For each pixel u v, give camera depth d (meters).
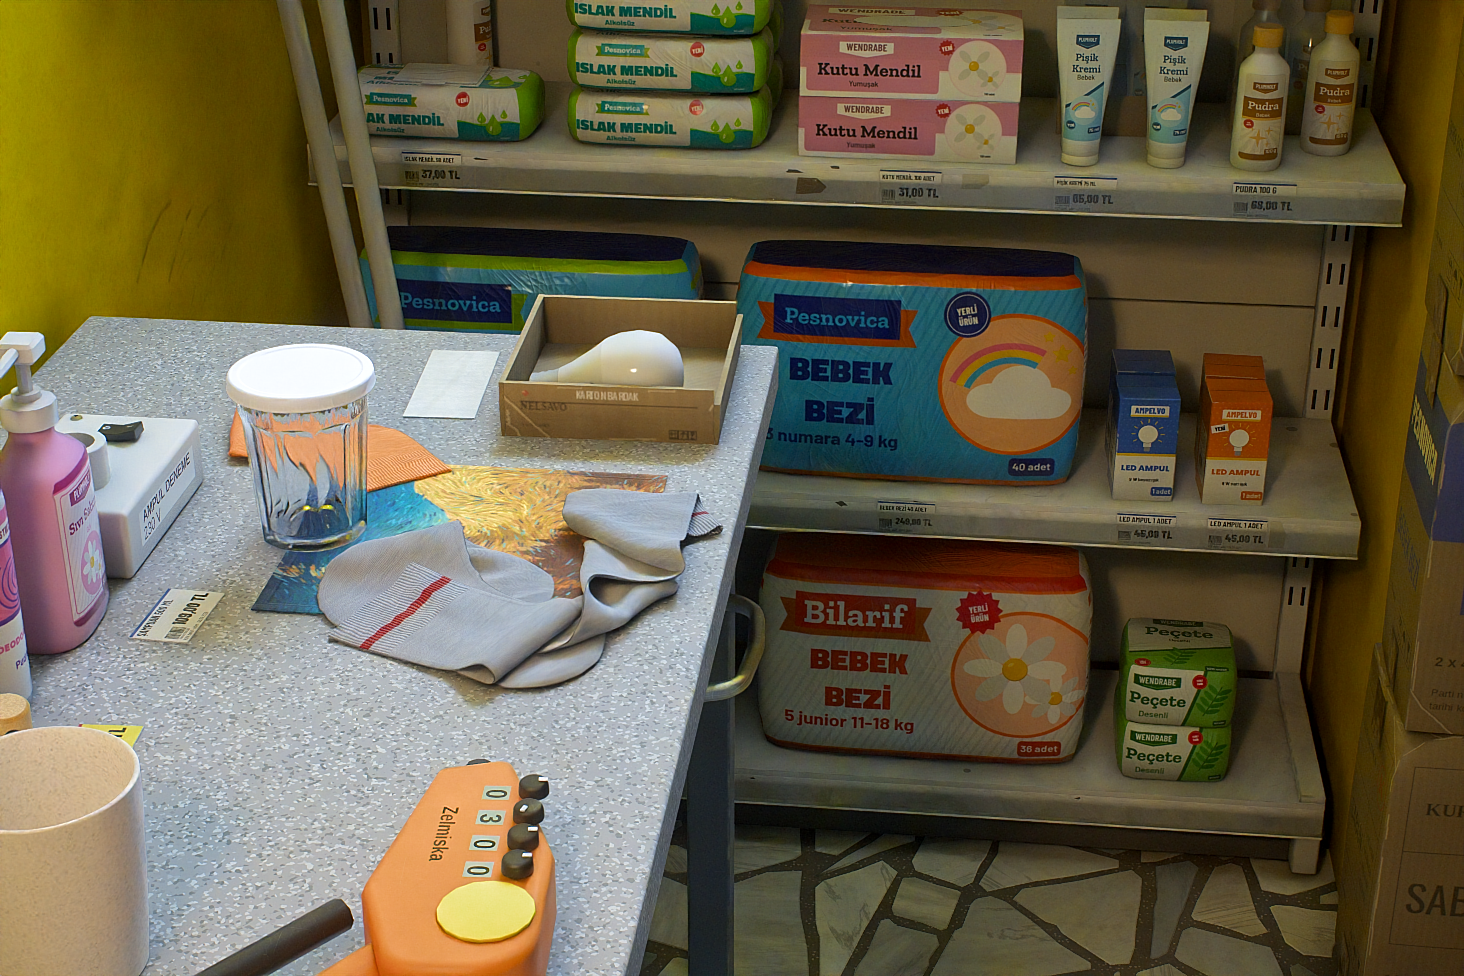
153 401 1.642
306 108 2.118
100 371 1.690
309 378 1.402
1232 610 2.759
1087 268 2.597
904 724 2.580
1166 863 2.608
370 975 1.012
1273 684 2.765
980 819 2.617
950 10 2.343
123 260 1.911
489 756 1.226
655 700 1.278
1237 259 2.574
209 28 2.094
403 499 1.498
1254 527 2.401
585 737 1.243
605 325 1.724
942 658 2.536
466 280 2.417
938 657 2.536
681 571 1.379
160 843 1.154
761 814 2.646
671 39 2.288
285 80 2.328
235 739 1.241
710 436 1.577
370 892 1.050
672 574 1.385
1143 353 2.495
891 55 2.261
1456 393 2.047
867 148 2.304
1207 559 2.734
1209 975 2.427
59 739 1.064
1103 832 2.607
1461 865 2.230
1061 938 2.484
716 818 1.860
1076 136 2.276
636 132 2.323
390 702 1.275
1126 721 2.557
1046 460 2.439
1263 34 2.228
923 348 2.392
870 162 2.299
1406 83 2.388
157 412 1.625
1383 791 2.233
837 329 2.394
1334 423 2.682
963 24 2.292
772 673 2.581
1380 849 2.236
